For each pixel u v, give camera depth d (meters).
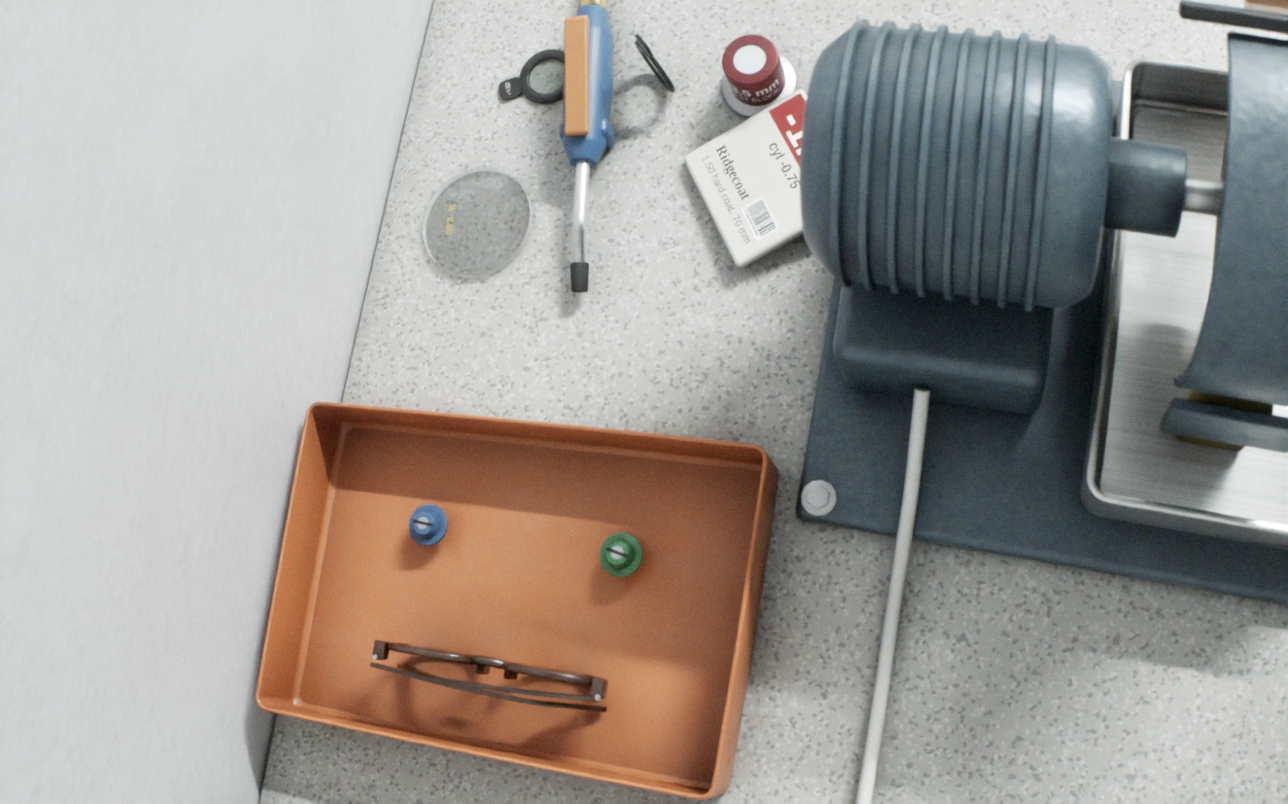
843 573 0.659
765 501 0.647
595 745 0.696
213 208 0.639
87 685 0.613
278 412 0.730
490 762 0.722
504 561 0.729
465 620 0.734
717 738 0.671
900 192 0.489
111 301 0.581
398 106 0.792
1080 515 0.602
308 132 0.704
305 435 0.743
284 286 0.712
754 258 0.686
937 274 0.514
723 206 0.696
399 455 0.763
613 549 0.684
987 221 0.480
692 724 0.677
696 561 0.687
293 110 0.686
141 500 0.629
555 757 0.703
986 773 0.618
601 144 0.720
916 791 0.631
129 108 0.564
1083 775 0.599
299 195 0.709
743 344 0.695
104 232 0.567
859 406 0.652
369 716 0.749
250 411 0.704
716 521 0.685
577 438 0.705
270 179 0.680
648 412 0.711
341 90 0.727
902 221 0.496
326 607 0.769
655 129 0.730
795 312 0.685
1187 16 0.417
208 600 0.698
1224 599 0.581
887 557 0.651
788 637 0.667
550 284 0.743
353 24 0.724
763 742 0.665
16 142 0.504
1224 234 0.415
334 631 0.765
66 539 0.582
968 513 0.624
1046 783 0.606
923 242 0.498
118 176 0.567
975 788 0.619
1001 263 0.488
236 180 0.652
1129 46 0.626
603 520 0.710
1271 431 0.496
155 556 0.647
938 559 0.641
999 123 0.465
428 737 0.721
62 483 0.573
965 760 0.623
